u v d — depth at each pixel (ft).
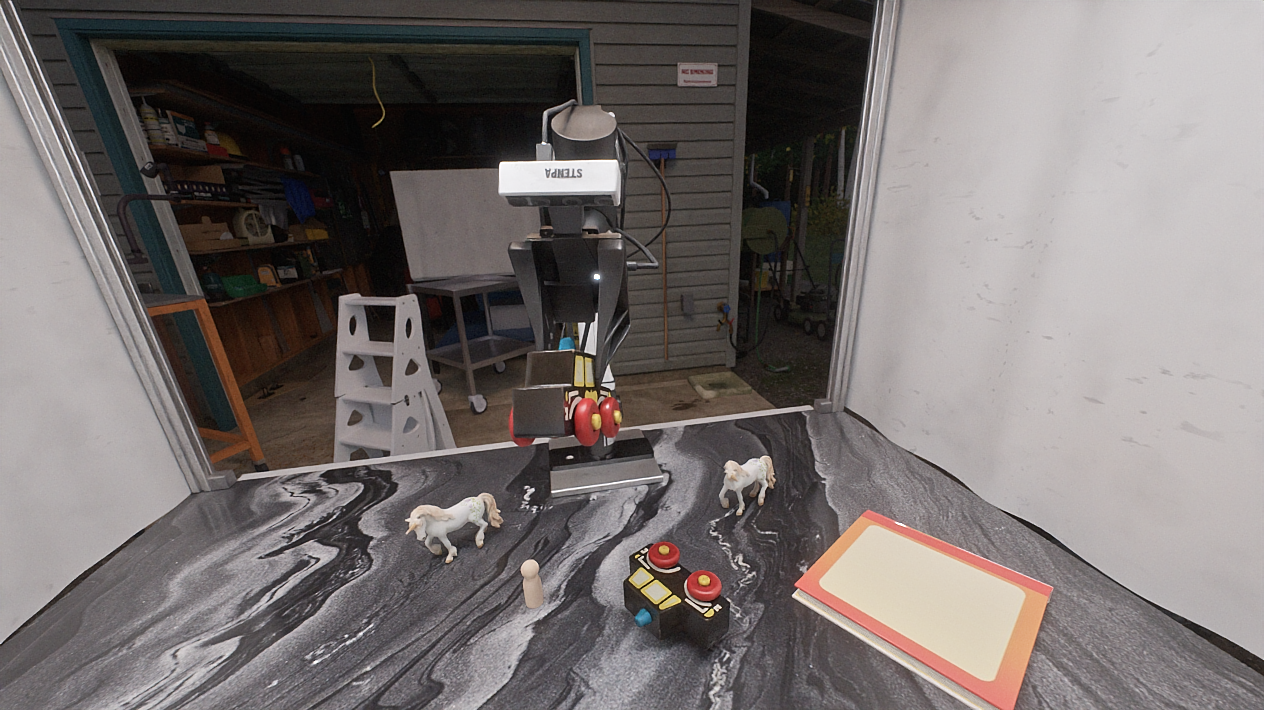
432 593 1.923
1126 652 1.544
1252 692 1.405
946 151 2.390
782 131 19.191
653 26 8.610
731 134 9.494
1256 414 1.427
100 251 2.254
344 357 7.023
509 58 11.091
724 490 2.319
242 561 2.160
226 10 7.396
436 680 1.557
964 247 2.341
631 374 10.936
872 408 3.204
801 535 2.162
